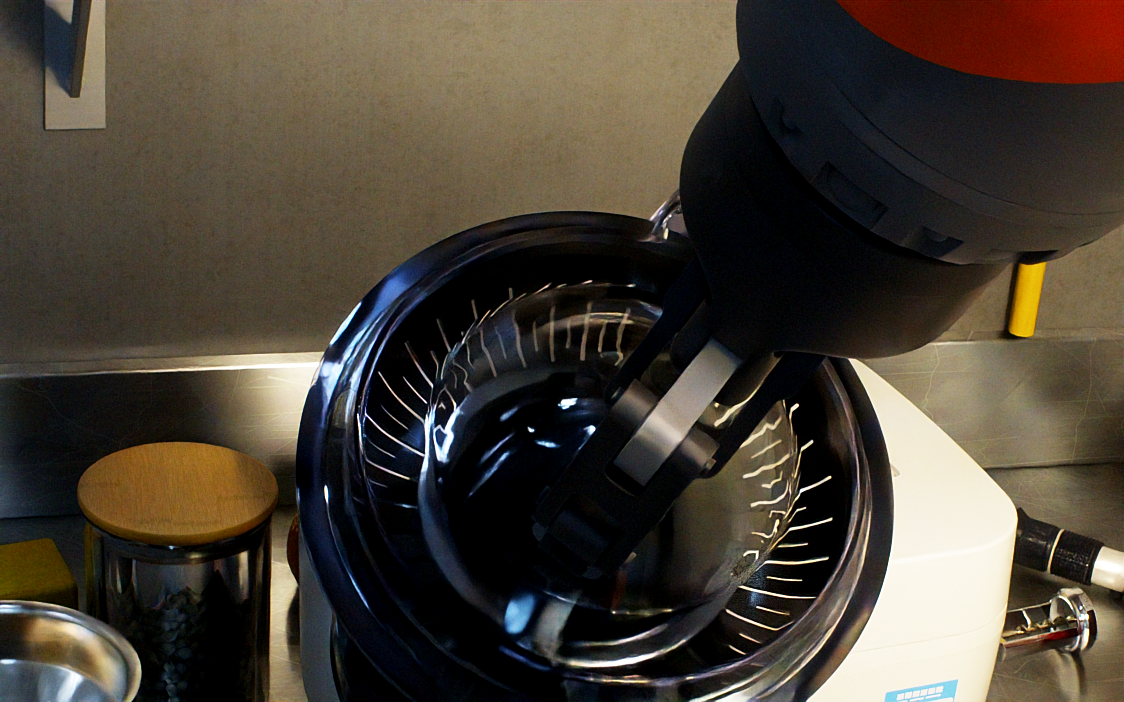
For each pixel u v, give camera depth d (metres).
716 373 0.519
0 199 1.326
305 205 1.379
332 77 1.346
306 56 1.336
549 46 1.373
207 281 1.385
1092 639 1.350
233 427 1.416
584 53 1.381
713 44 1.400
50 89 1.299
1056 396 1.567
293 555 1.332
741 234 0.492
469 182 1.400
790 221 0.478
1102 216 0.437
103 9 1.286
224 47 1.320
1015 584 1.439
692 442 0.505
